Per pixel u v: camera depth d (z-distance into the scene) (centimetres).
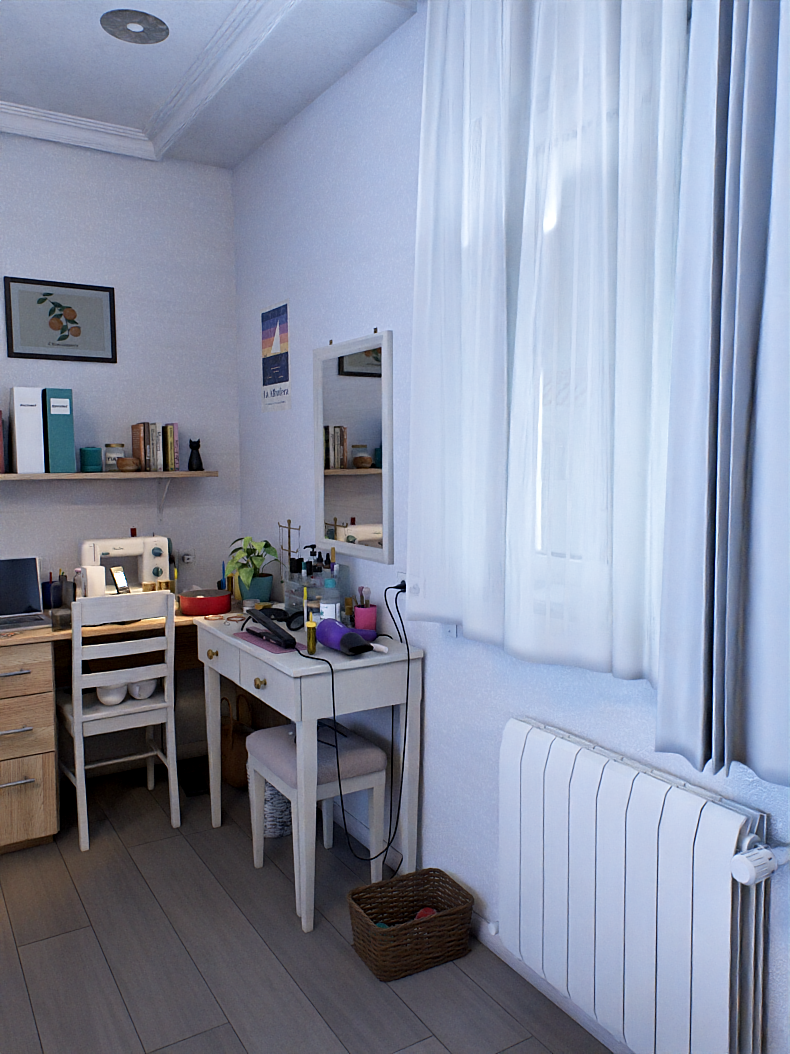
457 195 221.6
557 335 168.0
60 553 333.9
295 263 309.9
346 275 276.5
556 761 182.4
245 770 331.3
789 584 122.5
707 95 130.3
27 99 299.8
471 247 191.8
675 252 147.6
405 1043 189.8
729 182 122.2
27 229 319.6
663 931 157.6
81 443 335.0
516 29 178.6
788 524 121.8
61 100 300.4
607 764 171.4
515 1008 201.5
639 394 156.0
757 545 126.5
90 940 230.9
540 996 205.9
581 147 165.4
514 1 177.7
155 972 216.3
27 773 278.2
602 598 165.3
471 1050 187.6
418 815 254.2
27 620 295.5
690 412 134.2
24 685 275.6
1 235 315.3
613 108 156.0
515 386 178.0
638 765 170.4
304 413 309.8
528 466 172.2
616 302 156.3
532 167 173.0
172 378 351.9
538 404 169.6
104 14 242.3
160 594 290.9
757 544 126.5
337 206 279.5
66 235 326.8
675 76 144.1
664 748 139.0
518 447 177.7
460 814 234.7
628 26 150.2
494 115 187.7
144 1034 193.6
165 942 229.4
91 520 339.1
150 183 341.8
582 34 163.9
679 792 156.4
